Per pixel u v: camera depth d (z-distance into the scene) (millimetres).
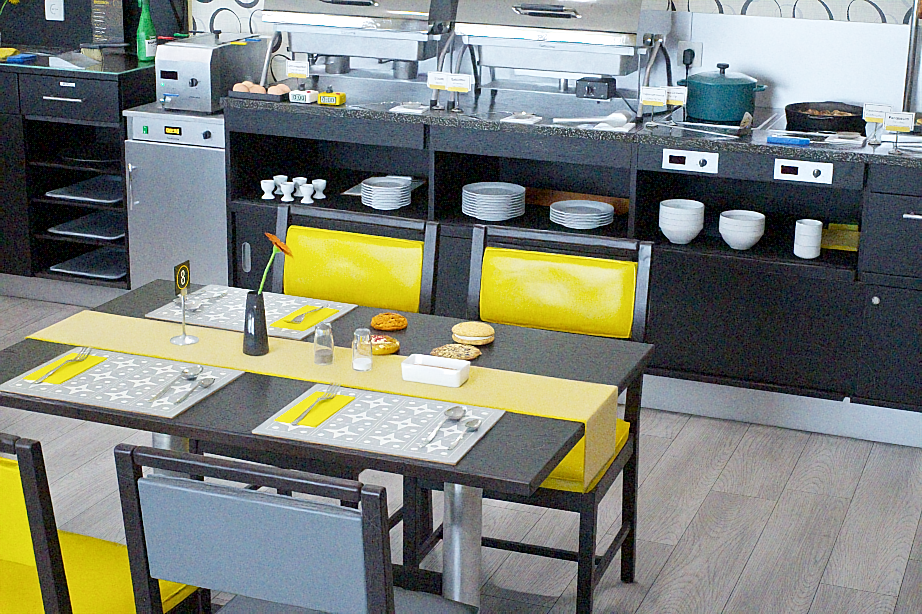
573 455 3466
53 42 6277
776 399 4943
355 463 2701
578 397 2977
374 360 3162
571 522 4243
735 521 4270
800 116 4903
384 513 2288
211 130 5531
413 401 2928
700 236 5060
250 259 5475
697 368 4983
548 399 2964
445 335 3333
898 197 4595
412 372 3034
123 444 2416
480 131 5015
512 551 4064
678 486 4492
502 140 4996
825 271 4730
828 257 4836
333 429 2783
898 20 5120
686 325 4959
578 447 3512
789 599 3837
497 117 5036
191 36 6079
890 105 4680
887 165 4583
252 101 5261
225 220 5578
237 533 2390
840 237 5043
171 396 2929
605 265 3708
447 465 2648
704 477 4559
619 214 5327
